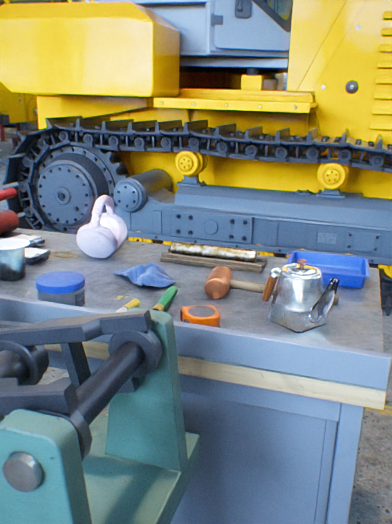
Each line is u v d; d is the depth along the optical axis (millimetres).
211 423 1131
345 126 3710
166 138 3665
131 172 4315
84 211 3907
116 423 870
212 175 4152
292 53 3689
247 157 3539
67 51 3572
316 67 3669
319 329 1118
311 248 3513
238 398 1018
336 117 3711
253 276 1434
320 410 974
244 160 4044
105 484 829
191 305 1226
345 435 973
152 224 3815
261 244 3616
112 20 3422
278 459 1107
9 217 1711
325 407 969
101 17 3438
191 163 3649
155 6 3891
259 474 1132
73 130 3857
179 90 4035
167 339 797
